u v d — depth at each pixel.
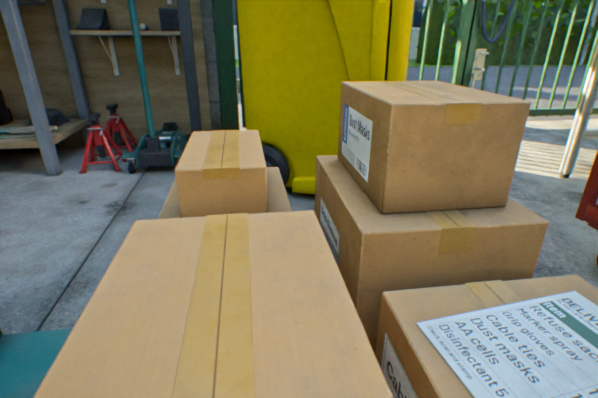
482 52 2.336
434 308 0.410
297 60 1.274
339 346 0.254
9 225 1.230
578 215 0.998
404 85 0.634
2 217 1.284
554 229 1.227
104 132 1.750
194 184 0.494
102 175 1.679
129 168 1.671
